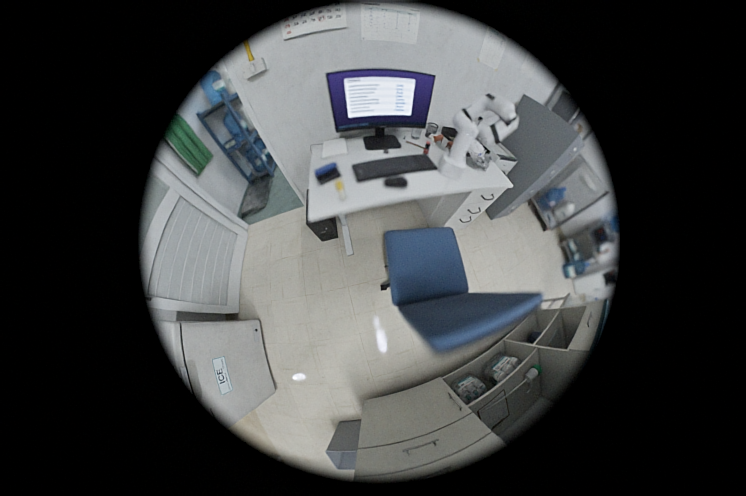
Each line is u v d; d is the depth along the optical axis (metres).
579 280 0.849
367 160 0.646
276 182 1.603
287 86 0.365
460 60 0.336
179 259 0.394
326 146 0.691
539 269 1.130
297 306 0.998
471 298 0.440
